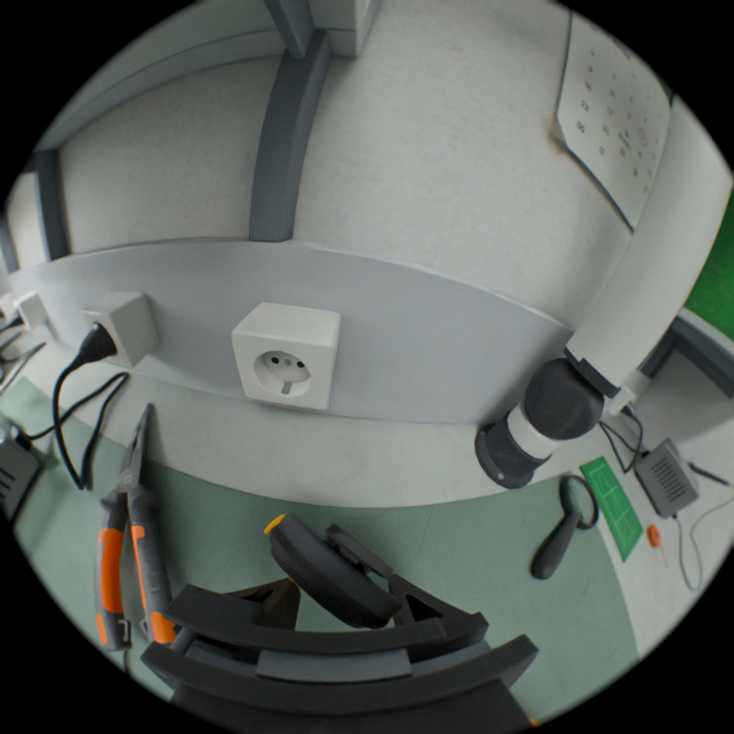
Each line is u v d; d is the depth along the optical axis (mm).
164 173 76
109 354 89
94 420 95
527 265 156
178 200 96
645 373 262
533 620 56
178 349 153
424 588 94
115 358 100
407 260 150
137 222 93
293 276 127
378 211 131
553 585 80
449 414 233
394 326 156
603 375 102
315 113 77
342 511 139
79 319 101
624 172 65
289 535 56
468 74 52
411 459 196
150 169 67
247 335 103
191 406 170
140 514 62
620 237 118
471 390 208
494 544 125
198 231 119
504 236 140
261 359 129
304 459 170
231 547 89
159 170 72
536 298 178
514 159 96
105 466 75
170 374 172
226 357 164
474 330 161
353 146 98
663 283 50
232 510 111
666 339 202
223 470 135
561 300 178
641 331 72
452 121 83
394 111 80
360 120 84
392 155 103
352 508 143
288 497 138
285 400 137
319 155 100
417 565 110
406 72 57
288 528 59
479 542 128
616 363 92
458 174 111
